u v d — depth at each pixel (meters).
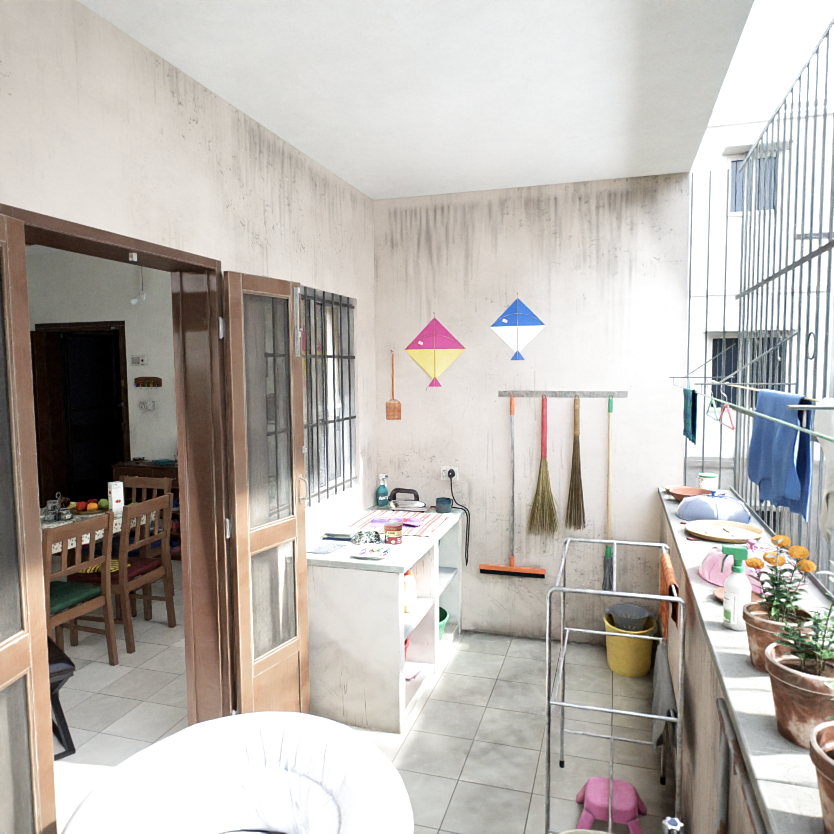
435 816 2.463
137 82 2.115
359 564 2.998
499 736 2.991
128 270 6.049
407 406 4.196
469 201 3.976
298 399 2.929
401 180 3.724
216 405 2.582
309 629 3.113
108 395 7.281
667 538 3.246
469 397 4.072
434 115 2.763
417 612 3.363
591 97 2.591
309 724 1.827
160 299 5.972
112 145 2.015
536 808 2.502
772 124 2.797
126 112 2.070
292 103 2.623
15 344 1.629
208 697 2.703
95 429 7.069
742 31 2.084
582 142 3.114
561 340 3.881
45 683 1.740
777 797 1.067
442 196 4.023
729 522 2.812
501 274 3.954
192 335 2.589
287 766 1.796
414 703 3.248
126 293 6.076
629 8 1.944
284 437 2.872
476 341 4.031
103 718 3.175
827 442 1.436
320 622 3.092
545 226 3.856
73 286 6.248
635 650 3.515
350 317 3.925
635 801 2.348
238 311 2.589
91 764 2.805
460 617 4.153
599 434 3.859
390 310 4.179
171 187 2.283
